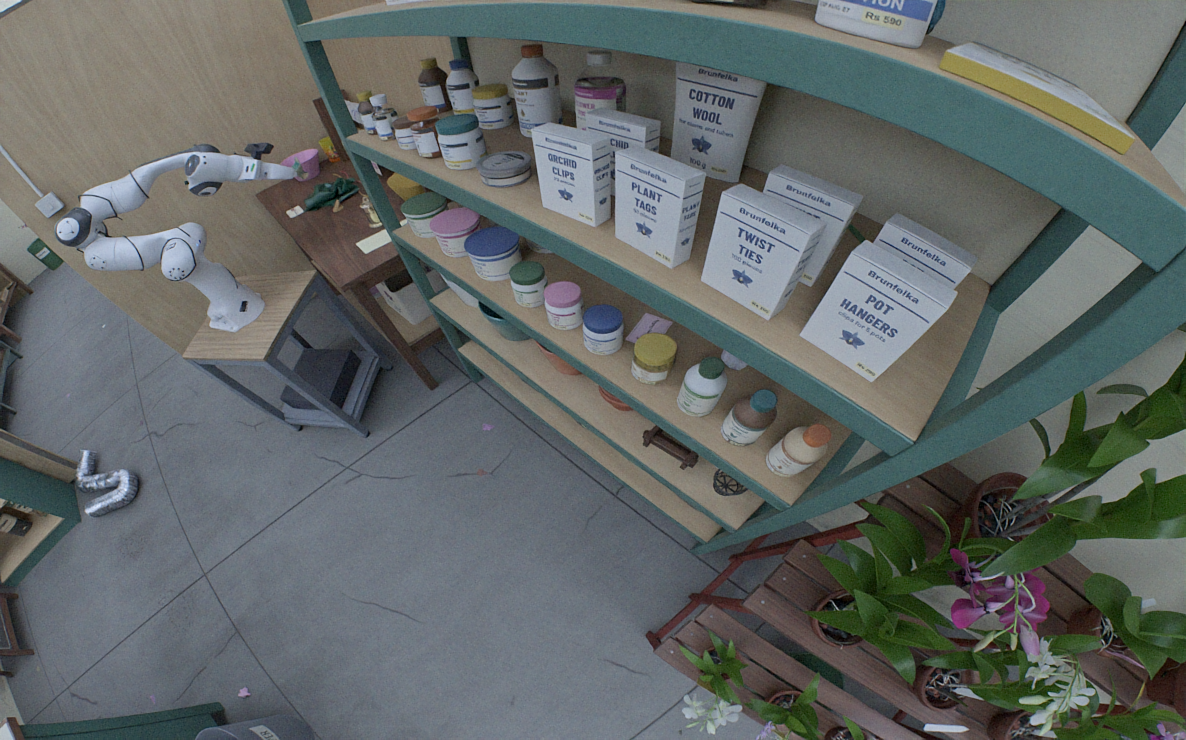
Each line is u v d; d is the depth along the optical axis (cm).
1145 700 27.3
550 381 112.6
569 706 110.1
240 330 115.3
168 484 153.3
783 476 63.9
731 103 47.1
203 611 120.8
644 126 43.3
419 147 63.2
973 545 40.2
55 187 83.5
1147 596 45.0
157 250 86.1
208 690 100.7
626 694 112.4
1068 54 20.0
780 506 63.4
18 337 219.4
